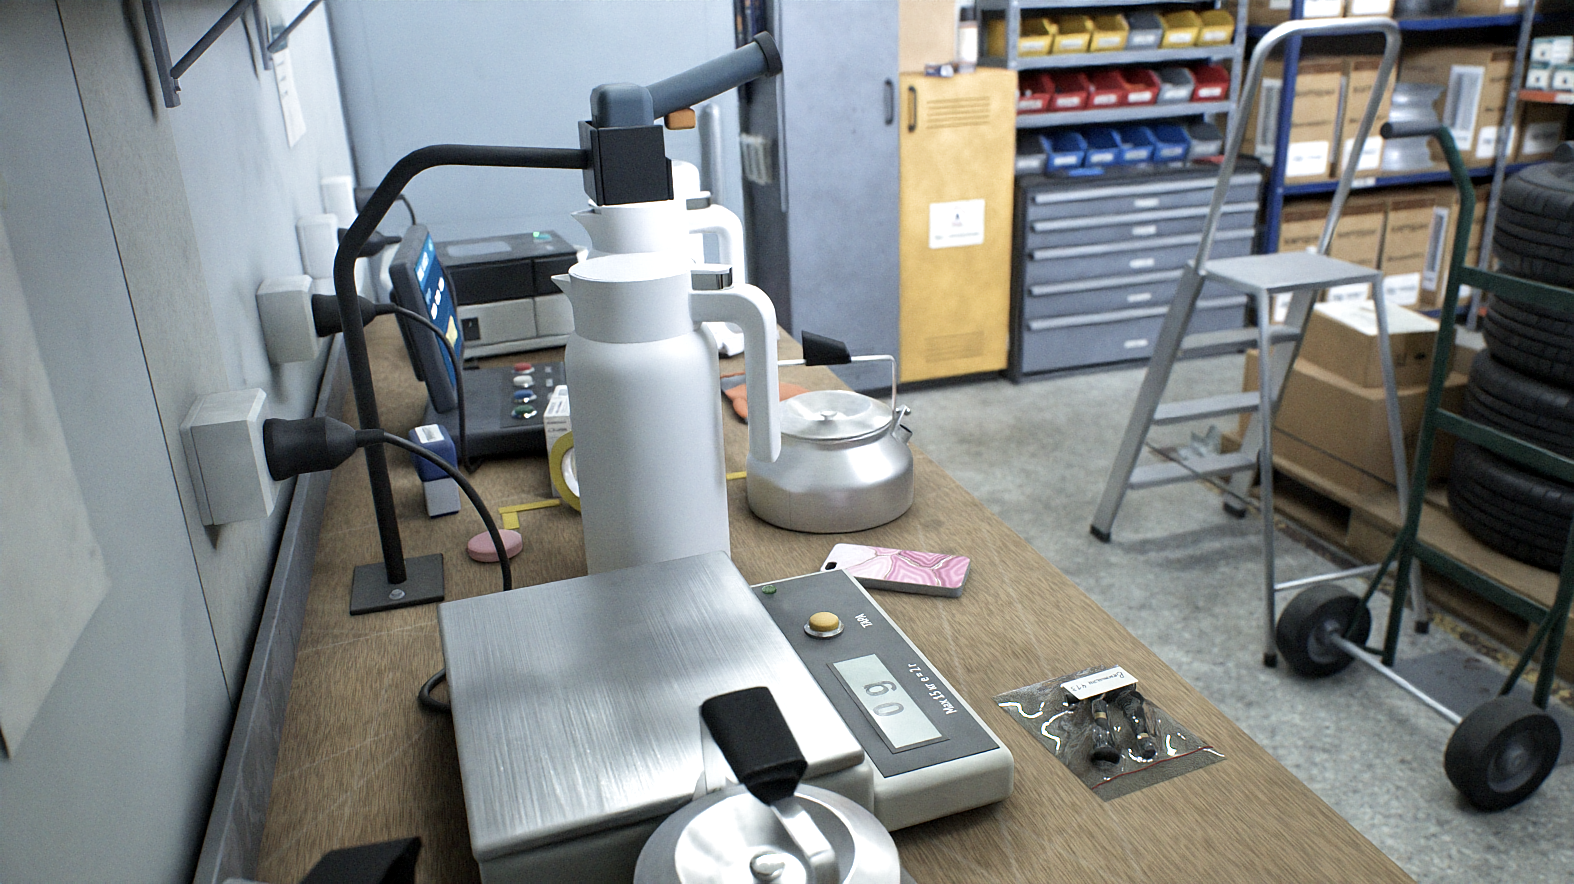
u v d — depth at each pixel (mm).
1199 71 4460
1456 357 3434
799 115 3710
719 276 903
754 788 513
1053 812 723
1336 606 2360
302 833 732
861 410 1147
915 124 3818
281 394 1190
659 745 675
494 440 1307
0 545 453
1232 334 2763
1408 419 2892
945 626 939
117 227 684
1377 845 1952
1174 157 4375
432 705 850
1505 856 1916
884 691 774
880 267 3969
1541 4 4694
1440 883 1865
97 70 689
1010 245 4115
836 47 3670
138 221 732
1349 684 2397
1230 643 2563
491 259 1660
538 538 1125
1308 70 4159
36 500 495
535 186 2734
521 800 633
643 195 946
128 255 699
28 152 556
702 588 853
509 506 1197
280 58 1556
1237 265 2587
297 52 1798
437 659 922
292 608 944
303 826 738
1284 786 737
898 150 3845
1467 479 2661
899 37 4002
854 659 813
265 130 1342
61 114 614
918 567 1014
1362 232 4450
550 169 2731
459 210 2704
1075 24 4169
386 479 1002
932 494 1186
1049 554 2998
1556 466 1976
